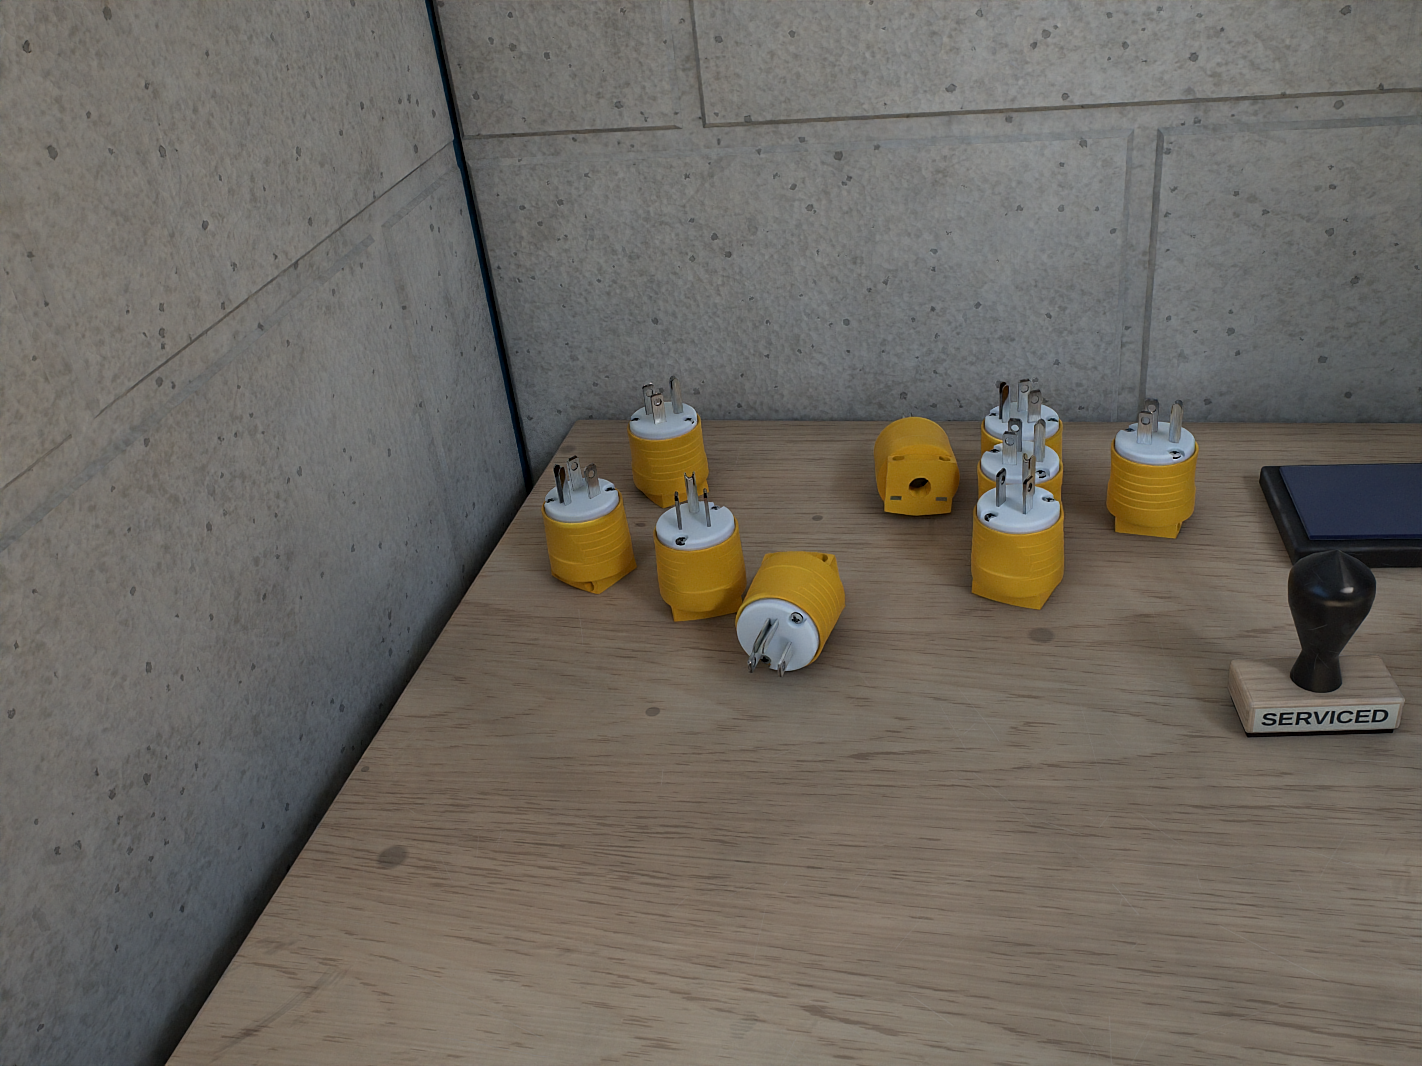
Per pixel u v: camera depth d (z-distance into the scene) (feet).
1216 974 1.327
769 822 1.576
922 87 2.108
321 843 1.629
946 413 2.409
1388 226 2.068
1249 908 1.392
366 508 2.038
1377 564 1.868
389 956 1.463
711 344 2.436
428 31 2.207
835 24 2.086
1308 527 1.902
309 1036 1.382
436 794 1.682
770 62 2.139
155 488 1.549
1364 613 1.506
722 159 2.244
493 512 2.525
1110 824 1.514
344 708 1.987
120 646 1.495
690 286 2.383
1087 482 2.158
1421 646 1.721
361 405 2.015
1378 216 2.063
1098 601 1.879
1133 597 1.878
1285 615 1.806
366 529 2.040
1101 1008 1.308
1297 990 1.301
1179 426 1.939
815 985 1.368
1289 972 1.320
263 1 1.743
